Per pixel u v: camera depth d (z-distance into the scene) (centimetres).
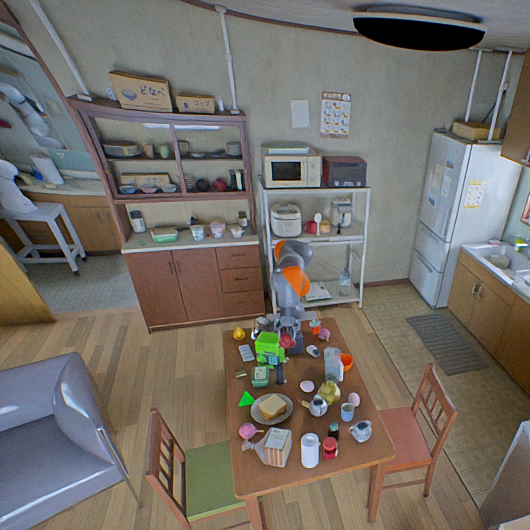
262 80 296.8
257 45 283.3
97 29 258.3
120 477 195.8
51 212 379.3
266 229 352.1
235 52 281.2
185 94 276.6
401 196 397.0
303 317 274.4
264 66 292.0
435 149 365.2
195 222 323.1
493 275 331.5
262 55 287.6
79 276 410.2
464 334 385.9
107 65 265.8
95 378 292.6
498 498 208.9
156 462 158.9
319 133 334.4
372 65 317.4
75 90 268.3
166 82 263.1
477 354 359.3
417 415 292.2
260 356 213.6
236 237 326.2
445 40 143.1
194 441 255.5
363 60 313.0
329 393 198.7
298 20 254.7
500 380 333.8
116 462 189.3
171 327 349.8
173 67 274.6
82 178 438.2
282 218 322.6
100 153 266.4
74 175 435.6
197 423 267.8
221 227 320.2
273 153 298.2
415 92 342.0
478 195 352.3
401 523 223.1
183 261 313.4
